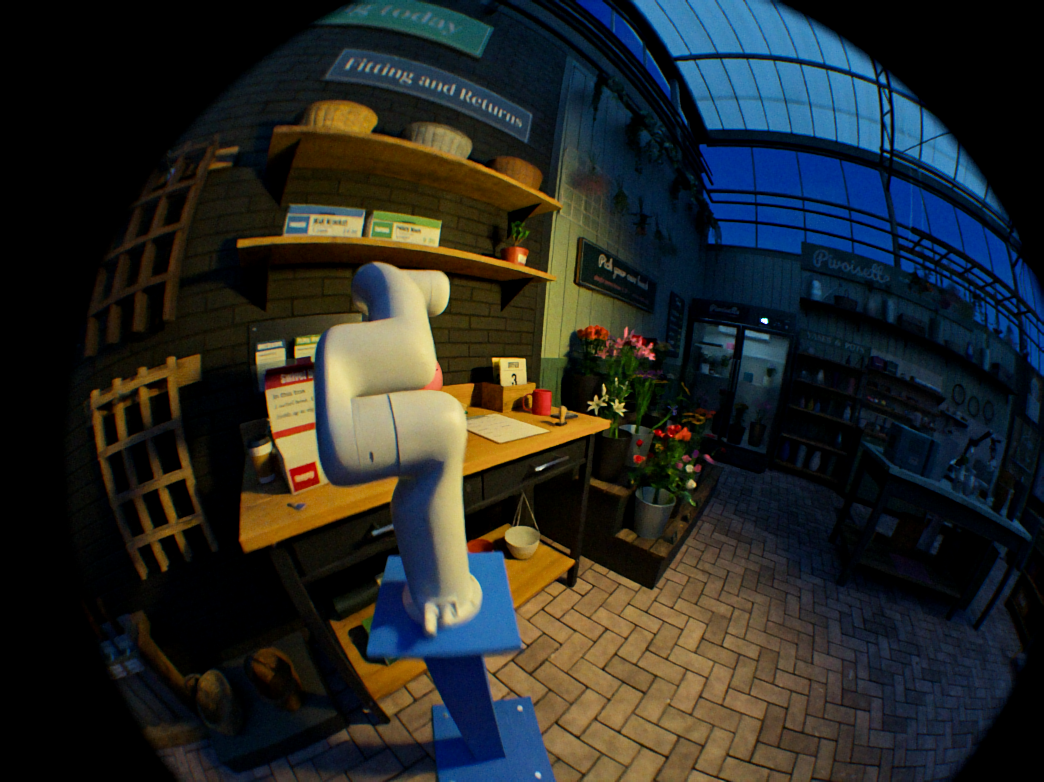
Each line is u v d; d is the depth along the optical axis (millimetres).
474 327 1242
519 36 503
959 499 774
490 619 403
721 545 1971
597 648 1195
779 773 520
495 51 529
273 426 533
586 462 1289
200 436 478
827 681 850
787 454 3430
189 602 425
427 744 684
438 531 339
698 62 1287
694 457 1770
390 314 320
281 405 552
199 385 443
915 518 1362
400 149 519
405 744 658
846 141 1295
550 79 839
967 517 739
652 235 2219
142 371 216
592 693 978
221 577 566
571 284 1642
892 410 2415
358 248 607
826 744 551
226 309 449
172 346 318
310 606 485
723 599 1477
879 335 2375
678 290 2985
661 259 2412
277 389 542
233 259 398
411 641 341
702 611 1402
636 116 1306
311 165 424
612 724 848
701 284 3634
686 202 2635
